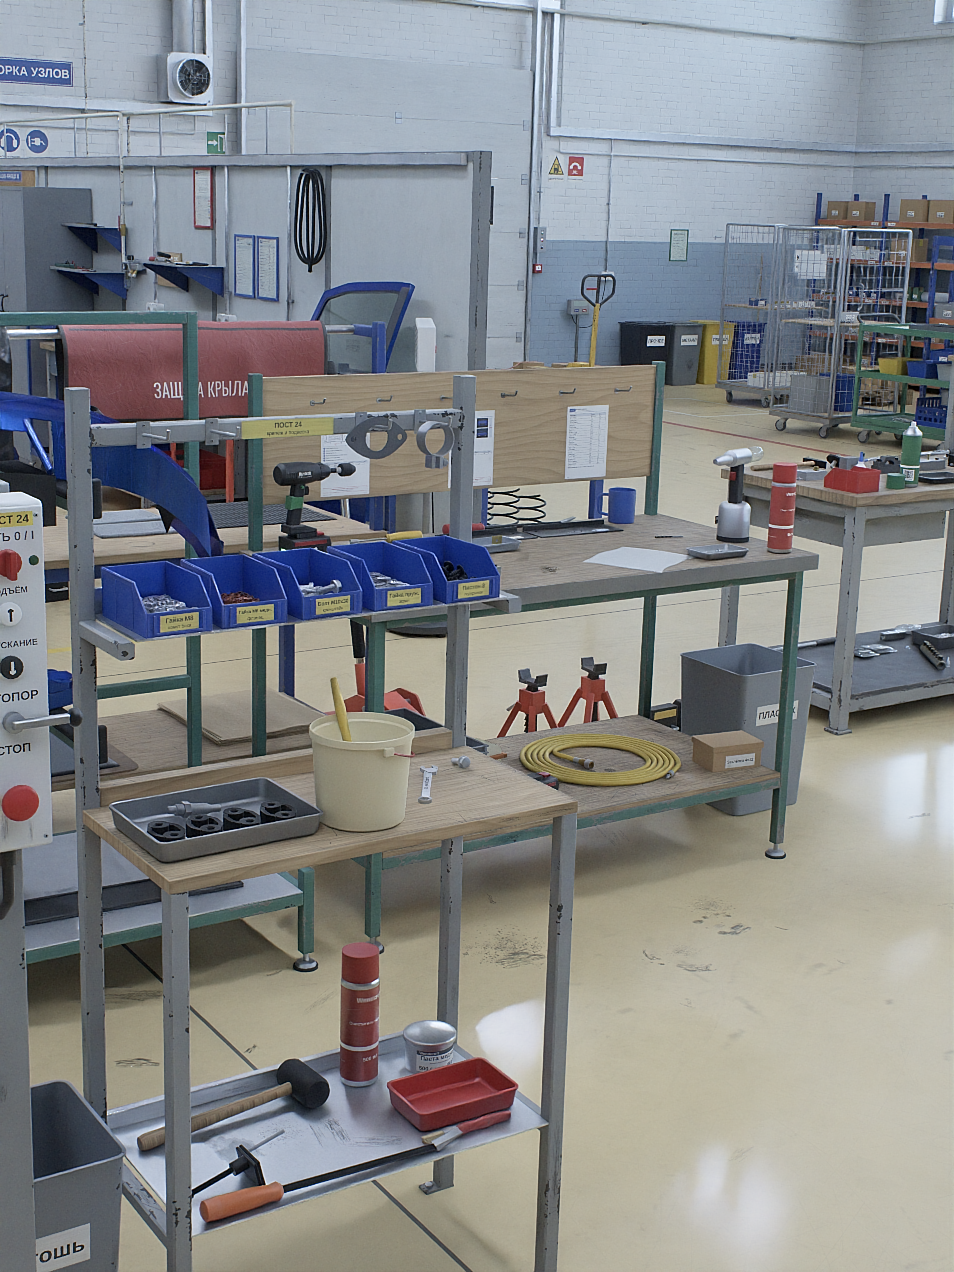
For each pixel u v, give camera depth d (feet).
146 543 15.476
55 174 38.425
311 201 28.783
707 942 14.313
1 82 46.595
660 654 23.532
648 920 14.720
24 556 6.233
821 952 14.186
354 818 8.517
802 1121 11.540
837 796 18.000
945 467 21.781
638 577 14.467
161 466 13.020
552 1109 9.480
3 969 6.791
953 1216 10.500
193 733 14.926
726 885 15.535
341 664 22.548
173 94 48.399
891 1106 11.770
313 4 50.964
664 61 58.204
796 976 13.726
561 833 9.100
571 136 56.605
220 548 13.547
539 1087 11.880
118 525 16.110
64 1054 12.146
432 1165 10.881
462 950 14.020
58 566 14.697
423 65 52.869
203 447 33.427
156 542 15.534
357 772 8.443
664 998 13.275
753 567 15.155
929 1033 12.838
